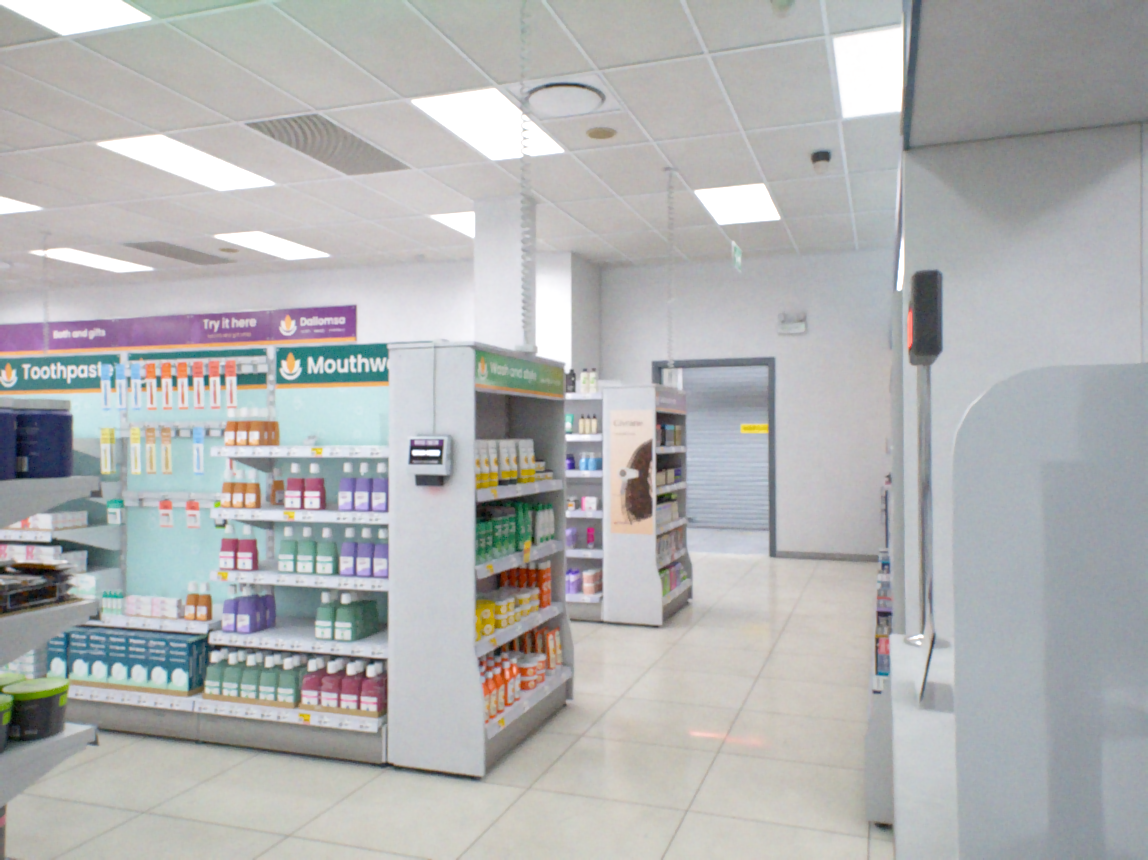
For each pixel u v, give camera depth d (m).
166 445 4.188
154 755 3.637
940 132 2.660
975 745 0.474
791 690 4.519
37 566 1.681
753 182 6.854
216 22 4.245
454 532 3.371
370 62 4.675
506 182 6.834
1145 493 0.450
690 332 9.882
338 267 10.214
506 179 6.755
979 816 0.473
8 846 2.853
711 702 4.312
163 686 3.833
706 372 12.687
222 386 4.311
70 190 7.110
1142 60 2.176
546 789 3.252
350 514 3.602
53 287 11.626
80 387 4.606
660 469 6.376
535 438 4.356
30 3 4.076
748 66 4.728
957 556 0.477
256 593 4.227
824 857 2.735
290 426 4.178
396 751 3.440
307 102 5.229
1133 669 0.450
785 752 3.633
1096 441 0.457
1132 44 2.088
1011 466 0.470
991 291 2.715
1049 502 0.463
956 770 0.476
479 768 3.322
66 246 9.161
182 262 9.947
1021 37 2.041
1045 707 0.463
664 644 5.517
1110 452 0.455
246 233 8.514
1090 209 2.632
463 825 2.956
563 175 6.653
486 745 3.414
